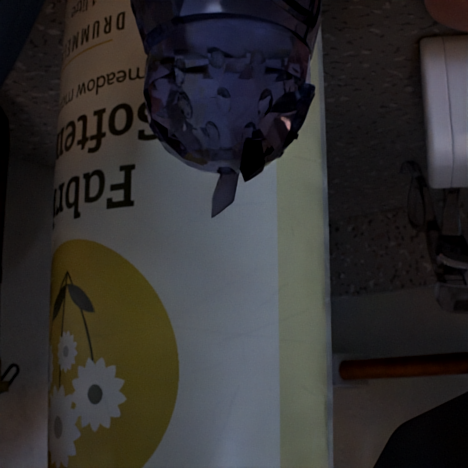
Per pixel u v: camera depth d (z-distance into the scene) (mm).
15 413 440
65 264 223
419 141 433
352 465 594
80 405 209
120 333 206
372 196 551
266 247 215
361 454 591
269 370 208
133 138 216
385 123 405
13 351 446
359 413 598
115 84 222
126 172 215
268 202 218
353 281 597
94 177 219
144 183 212
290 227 222
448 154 290
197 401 201
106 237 213
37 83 348
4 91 355
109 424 203
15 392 442
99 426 204
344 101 375
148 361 203
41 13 283
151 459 198
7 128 347
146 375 202
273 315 212
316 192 235
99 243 214
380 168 484
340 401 611
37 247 468
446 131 288
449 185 323
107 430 203
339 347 619
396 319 588
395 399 578
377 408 587
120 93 220
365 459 587
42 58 322
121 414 202
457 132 287
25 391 447
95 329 210
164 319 204
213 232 210
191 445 198
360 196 551
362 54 323
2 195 342
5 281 449
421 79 330
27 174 470
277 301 214
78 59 234
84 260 216
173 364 202
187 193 211
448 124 288
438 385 556
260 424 204
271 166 220
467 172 304
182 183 211
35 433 448
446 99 290
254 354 207
